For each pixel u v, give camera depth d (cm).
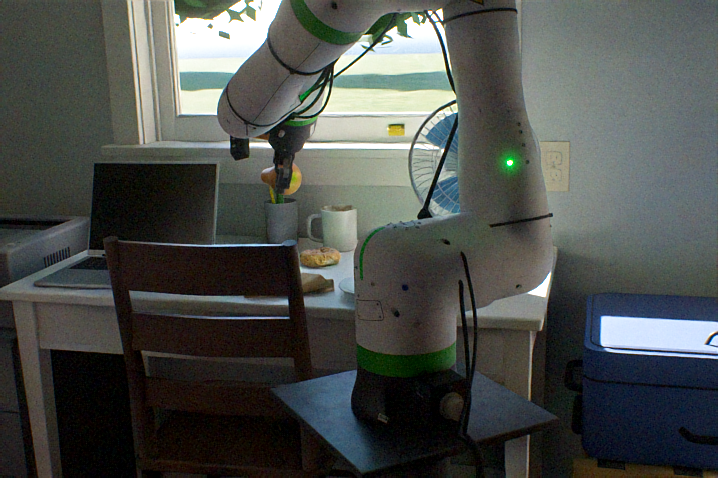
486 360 162.1
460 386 113.8
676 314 175.8
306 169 216.2
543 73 198.0
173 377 241.8
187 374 240.4
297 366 159.4
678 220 197.8
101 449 231.9
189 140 231.8
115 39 221.2
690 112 191.9
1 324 197.4
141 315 163.1
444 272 114.6
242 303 169.5
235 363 235.7
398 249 113.2
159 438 182.0
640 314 176.5
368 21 119.7
